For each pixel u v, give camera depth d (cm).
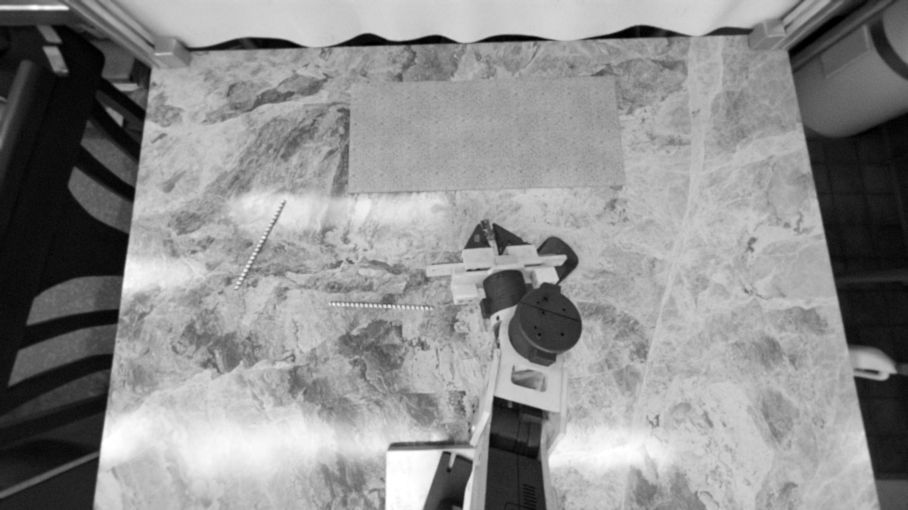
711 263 56.9
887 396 132.8
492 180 59.0
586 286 56.4
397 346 55.1
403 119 61.0
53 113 68.4
